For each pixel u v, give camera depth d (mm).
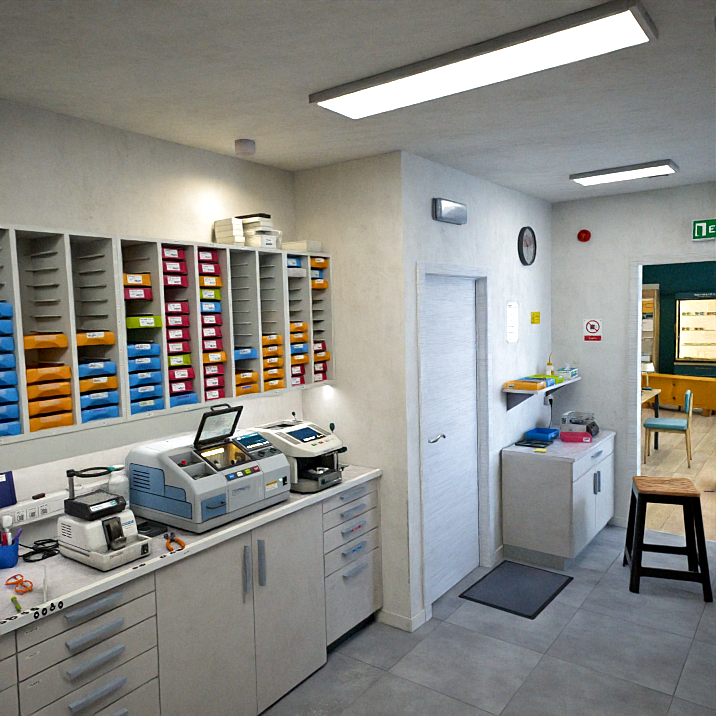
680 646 3355
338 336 3689
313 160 3513
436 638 3469
